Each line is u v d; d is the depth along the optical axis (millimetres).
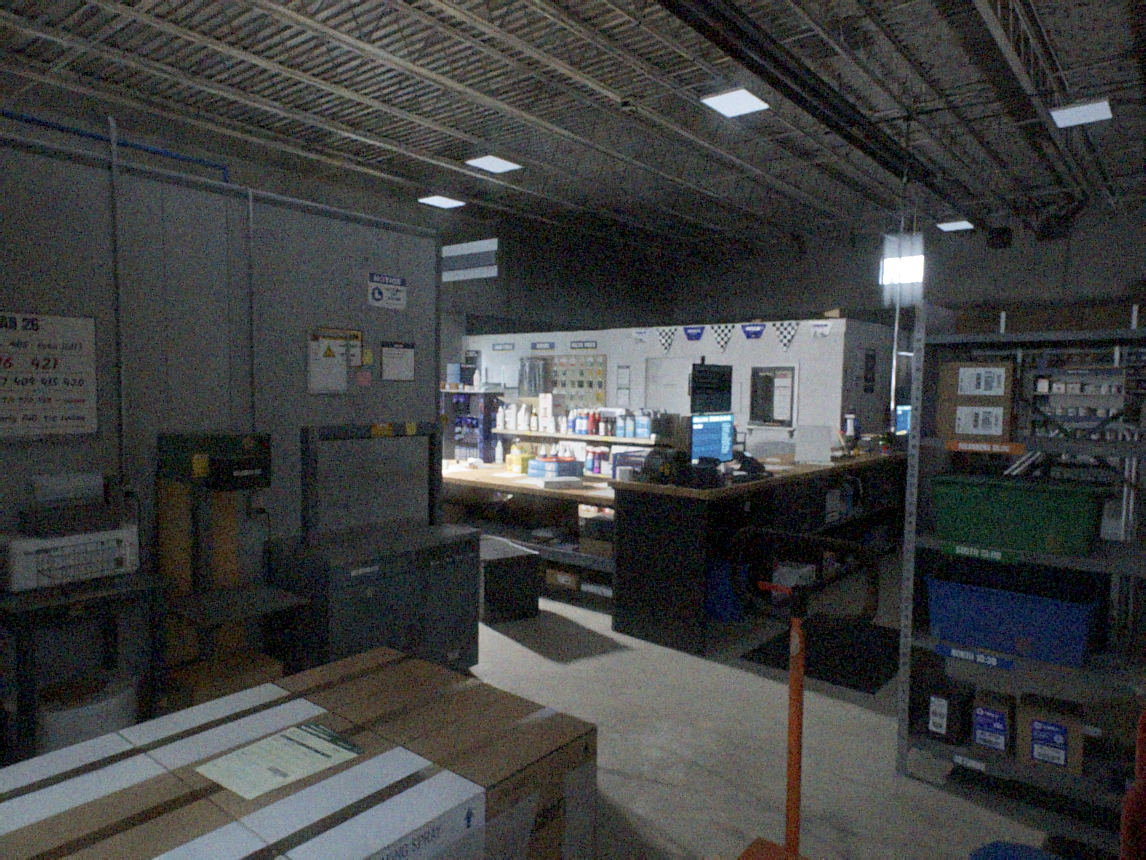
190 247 3335
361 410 4055
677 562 4449
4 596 2610
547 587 5586
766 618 5090
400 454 4271
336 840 1465
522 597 4978
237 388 3528
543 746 1845
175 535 3310
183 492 3324
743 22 5892
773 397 10475
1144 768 1253
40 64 8974
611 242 17837
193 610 3074
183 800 1604
